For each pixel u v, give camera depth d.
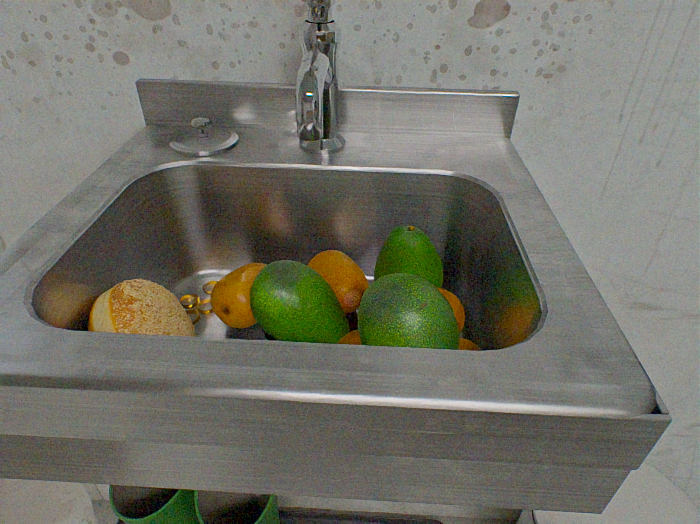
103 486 1.000
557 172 0.537
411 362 0.245
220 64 0.485
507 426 0.231
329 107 0.439
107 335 0.257
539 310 0.288
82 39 0.477
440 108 0.484
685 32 0.446
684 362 0.708
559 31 0.451
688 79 0.470
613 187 0.544
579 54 0.462
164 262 0.461
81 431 0.252
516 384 0.234
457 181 0.433
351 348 0.252
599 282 0.627
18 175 0.575
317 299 0.370
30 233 0.334
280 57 0.478
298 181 0.445
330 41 0.404
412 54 0.470
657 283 0.623
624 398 0.227
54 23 0.470
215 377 0.233
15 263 0.308
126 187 0.403
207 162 0.442
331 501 1.012
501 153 0.468
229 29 0.465
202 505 0.713
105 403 0.236
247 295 0.402
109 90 0.507
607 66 0.467
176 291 0.473
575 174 0.537
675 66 0.464
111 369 0.236
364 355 0.249
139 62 0.488
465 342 0.358
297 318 0.364
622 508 0.662
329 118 0.446
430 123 0.494
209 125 0.460
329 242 0.477
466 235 0.446
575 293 0.293
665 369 0.719
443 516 1.024
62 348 0.249
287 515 1.010
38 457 0.274
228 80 0.494
